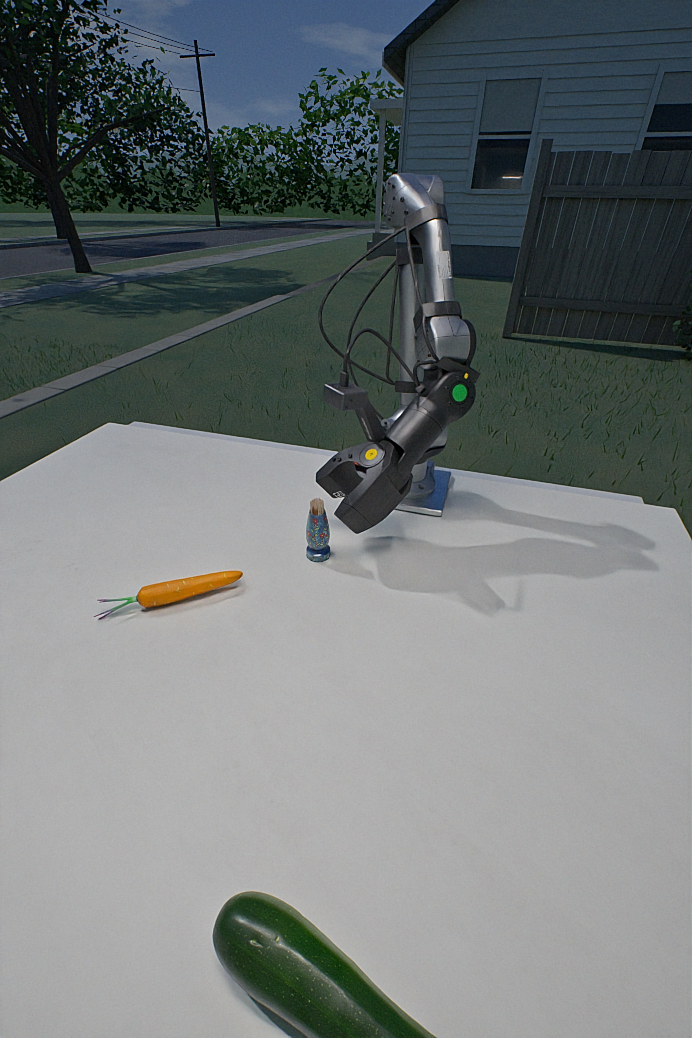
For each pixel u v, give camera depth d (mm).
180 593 615
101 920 352
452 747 467
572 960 337
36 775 439
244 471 934
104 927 348
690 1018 313
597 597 648
